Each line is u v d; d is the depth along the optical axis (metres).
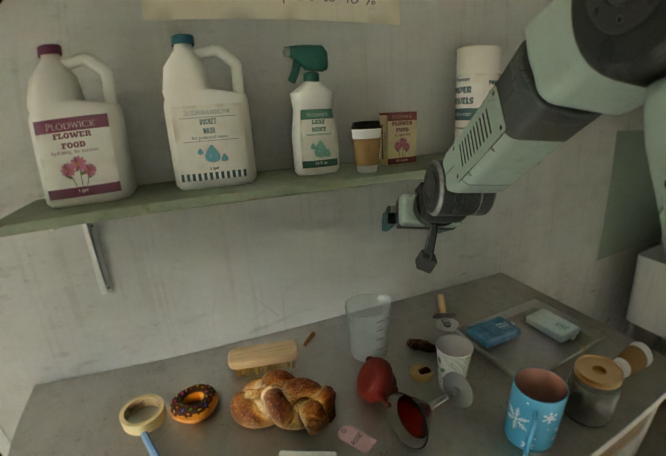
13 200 0.674
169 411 0.713
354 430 0.658
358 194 0.983
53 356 0.788
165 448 0.622
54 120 0.537
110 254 0.784
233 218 0.871
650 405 0.624
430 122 1.007
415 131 0.855
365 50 0.878
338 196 0.962
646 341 1.906
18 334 0.743
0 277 0.698
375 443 0.627
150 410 0.715
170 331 0.888
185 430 0.665
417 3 0.893
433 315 1.032
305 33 0.813
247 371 0.818
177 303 0.876
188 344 0.916
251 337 0.981
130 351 0.861
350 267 1.040
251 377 0.815
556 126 0.247
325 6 0.807
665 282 1.322
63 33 0.629
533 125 0.246
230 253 0.893
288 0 0.773
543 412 0.544
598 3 0.137
